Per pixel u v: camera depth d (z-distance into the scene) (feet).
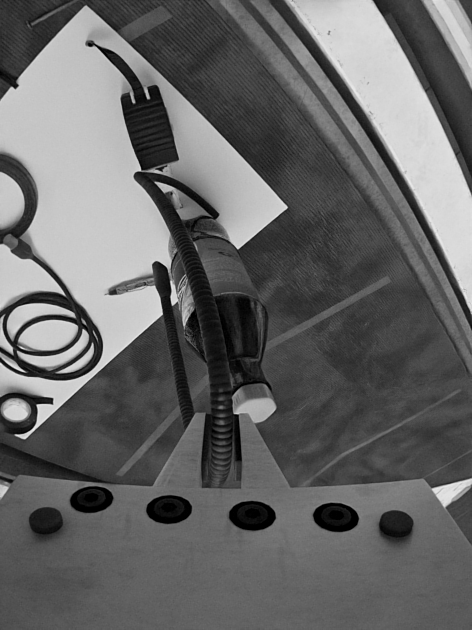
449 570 0.174
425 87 2.033
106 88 1.026
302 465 2.637
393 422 2.577
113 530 0.210
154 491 0.249
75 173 1.161
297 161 1.309
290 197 1.390
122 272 1.422
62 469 2.376
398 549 0.195
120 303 1.502
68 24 0.883
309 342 1.876
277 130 1.226
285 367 1.948
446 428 2.892
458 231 1.433
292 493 0.250
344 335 1.904
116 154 1.157
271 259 1.539
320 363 1.991
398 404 2.442
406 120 1.108
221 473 0.486
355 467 2.877
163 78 1.046
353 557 0.192
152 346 1.675
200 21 0.965
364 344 1.982
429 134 1.151
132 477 2.279
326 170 1.352
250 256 1.509
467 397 2.663
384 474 3.127
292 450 2.472
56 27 0.882
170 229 0.621
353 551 0.196
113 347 1.626
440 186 1.286
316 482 2.874
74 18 0.877
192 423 0.469
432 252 1.524
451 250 1.487
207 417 0.490
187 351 1.737
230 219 1.390
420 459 3.142
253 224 1.423
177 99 1.095
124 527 0.213
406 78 1.020
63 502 0.229
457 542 0.194
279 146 1.263
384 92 1.039
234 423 0.476
